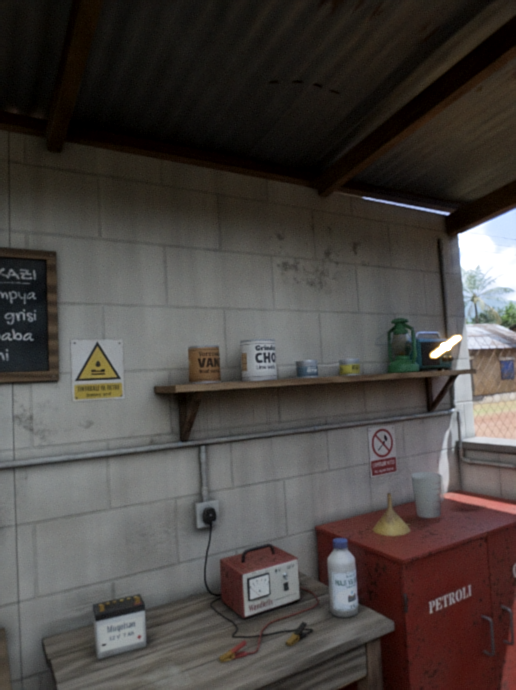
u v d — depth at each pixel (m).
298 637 1.372
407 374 2.063
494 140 2.179
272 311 2.003
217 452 1.825
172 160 1.923
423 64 1.633
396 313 2.369
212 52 1.461
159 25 1.334
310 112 1.811
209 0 1.275
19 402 1.499
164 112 1.710
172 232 1.808
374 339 2.280
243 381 1.661
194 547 1.747
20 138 1.563
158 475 1.703
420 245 2.500
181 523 1.730
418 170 2.378
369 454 2.202
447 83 1.575
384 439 2.256
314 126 1.887
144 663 1.300
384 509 2.195
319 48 1.495
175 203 1.823
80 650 1.380
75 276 1.617
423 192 2.637
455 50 1.572
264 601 1.545
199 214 1.871
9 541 1.452
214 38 1.398
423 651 1.616
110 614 1.349
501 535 1.876
